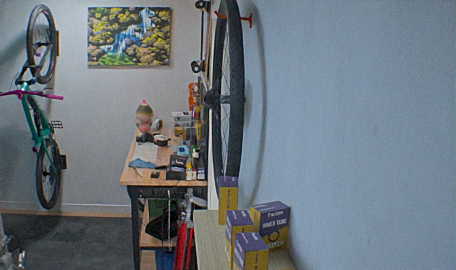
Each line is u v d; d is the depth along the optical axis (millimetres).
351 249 660
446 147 419
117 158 4938
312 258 853
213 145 1909
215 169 1817
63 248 4198
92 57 4632
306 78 920
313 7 866
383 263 549
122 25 4584
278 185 1160
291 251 1013
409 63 496
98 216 4952
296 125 996
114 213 5053
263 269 834
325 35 798
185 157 3480
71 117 4790
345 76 702
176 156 3463
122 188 5021
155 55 4686
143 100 4615
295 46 1005
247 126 1669
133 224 3425
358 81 650
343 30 708
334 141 752
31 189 4935
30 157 4850
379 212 571
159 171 3527
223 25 1725
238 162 1357
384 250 549
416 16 475
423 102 466
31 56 3863
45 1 4484
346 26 694
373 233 586
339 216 719
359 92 646
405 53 505
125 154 4935
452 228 401
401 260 502
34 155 4849
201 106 3551
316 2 846
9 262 3198
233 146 1328
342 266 693
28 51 3839
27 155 4842
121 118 4841
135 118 4854
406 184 501
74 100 4752
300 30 962
